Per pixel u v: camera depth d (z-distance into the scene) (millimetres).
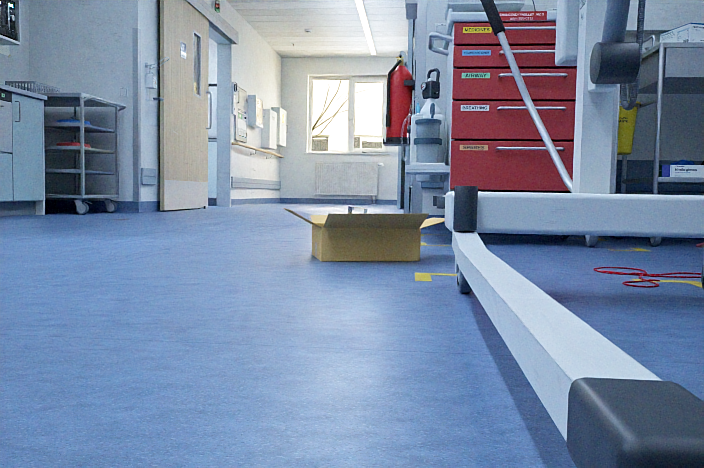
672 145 3216
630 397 262
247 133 9178
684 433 223
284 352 825
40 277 1473
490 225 1224
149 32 5736
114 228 3340
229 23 8171
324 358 799
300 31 9480
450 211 1233
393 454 509
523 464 494
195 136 6776
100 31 5533
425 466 487
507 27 2549
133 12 5494
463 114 2625
